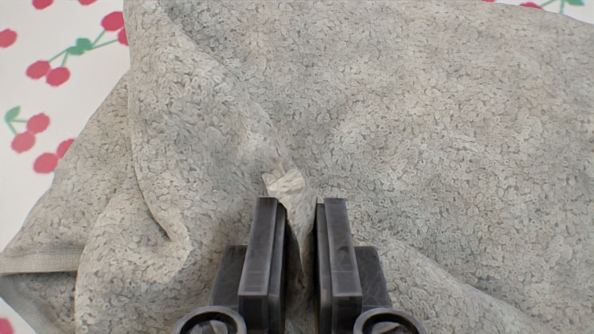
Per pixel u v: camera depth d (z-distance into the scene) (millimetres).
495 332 121
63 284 152
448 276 128
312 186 111
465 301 123
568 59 155
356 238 127
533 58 153
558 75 150
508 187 138
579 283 138
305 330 116
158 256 117
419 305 123
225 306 87
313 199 109
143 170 121
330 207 107
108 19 219
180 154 120
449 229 139
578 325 137
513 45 156
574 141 138
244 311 79
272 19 146
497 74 149
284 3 151
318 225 102
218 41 140
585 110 143
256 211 105
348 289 80
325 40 149
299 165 135
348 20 156
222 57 138
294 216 104
